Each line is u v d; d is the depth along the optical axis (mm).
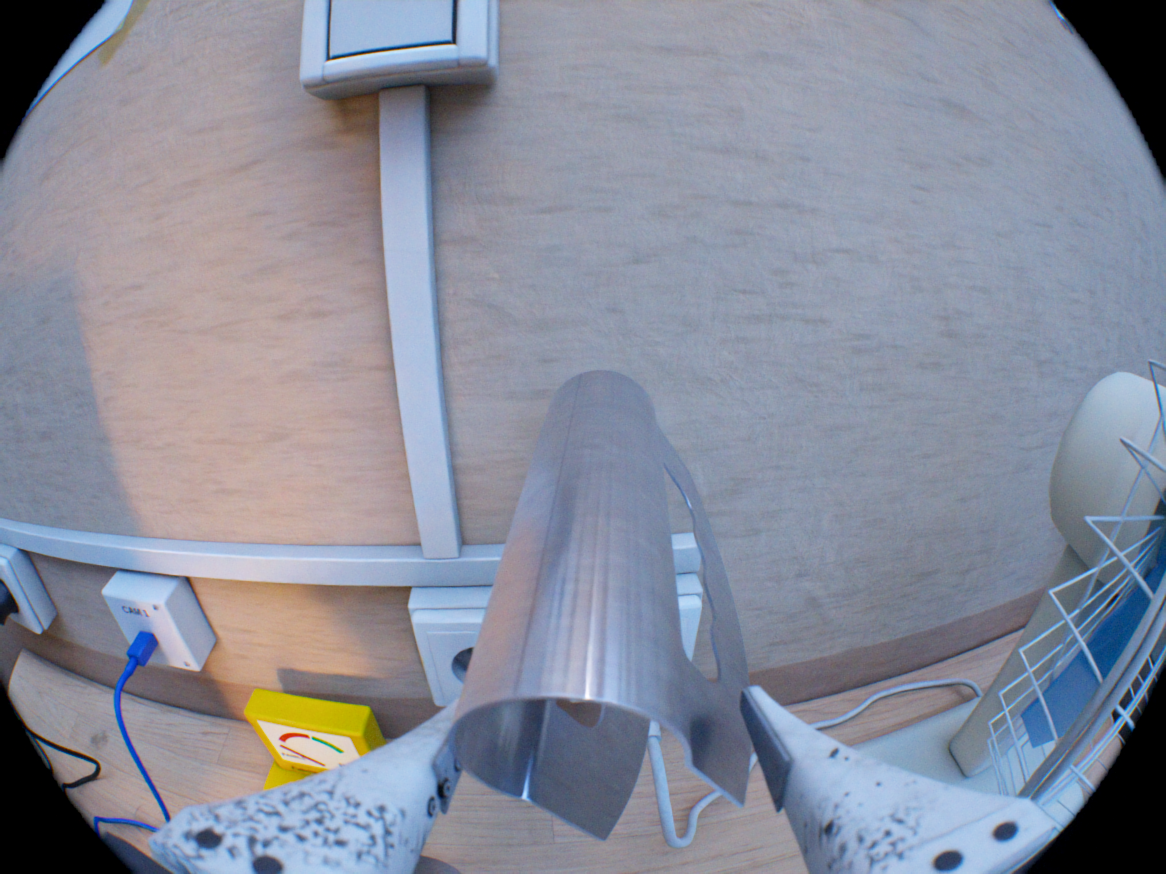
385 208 202
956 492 315
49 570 273
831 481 296
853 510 308
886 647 375
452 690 279
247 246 212
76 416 230
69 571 274
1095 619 186
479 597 274
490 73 178
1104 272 256
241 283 219
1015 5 172
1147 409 140
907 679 382
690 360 258
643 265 237
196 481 256
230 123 187
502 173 215
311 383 243
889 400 278
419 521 262
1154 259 254
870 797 57
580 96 204
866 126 215
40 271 190
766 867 248
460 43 158
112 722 288
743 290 246
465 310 238
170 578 268
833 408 277
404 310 220
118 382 227
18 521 252
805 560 319
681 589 280
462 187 215
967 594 366
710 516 296
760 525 303
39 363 212
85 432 235
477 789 315
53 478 243
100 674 323
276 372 238
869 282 249
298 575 269
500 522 284
